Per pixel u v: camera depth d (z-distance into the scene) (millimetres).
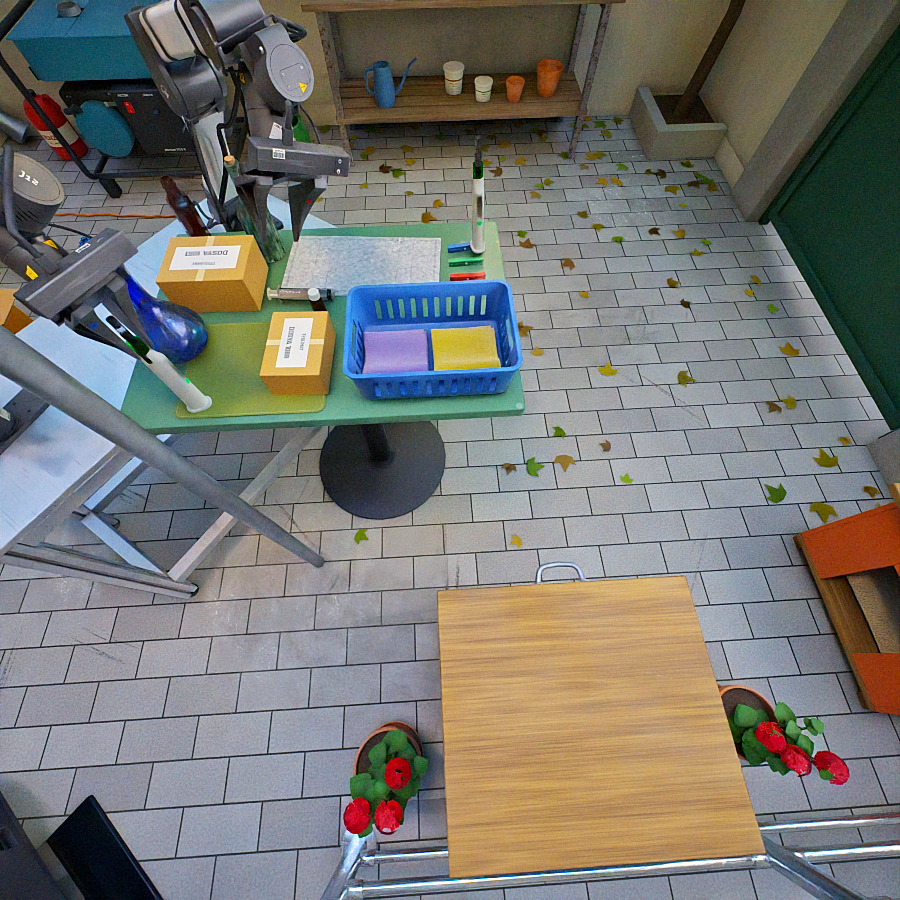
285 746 1131
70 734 1143
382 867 1025
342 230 944
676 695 811
